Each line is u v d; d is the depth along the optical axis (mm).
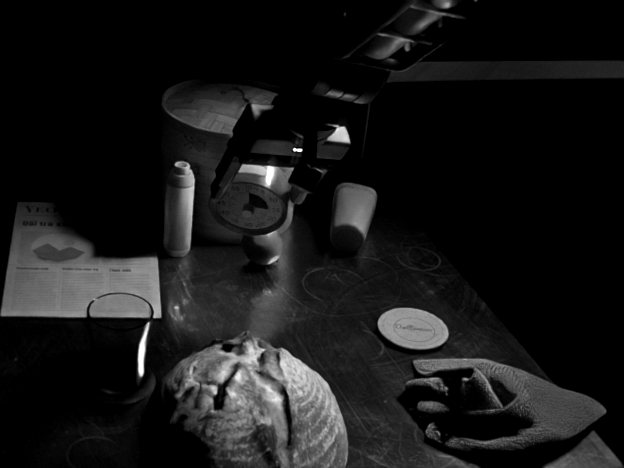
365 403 1269
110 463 1127
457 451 1204
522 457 1198
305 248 1557
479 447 1197
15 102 1675
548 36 3338
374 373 1321
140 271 1443
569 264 2453
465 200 2235
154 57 1953
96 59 1915
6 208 1552
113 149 1674
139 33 1919
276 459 1051
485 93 2250
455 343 1396
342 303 1446
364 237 1543
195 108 1507
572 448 1239
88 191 1624
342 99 1065
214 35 1972
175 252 1487
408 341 1374
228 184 1185
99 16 1876
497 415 1207
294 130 1102
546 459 1217
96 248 1479
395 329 1394
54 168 1674
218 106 1510
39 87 1904
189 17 1937
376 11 918
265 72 2048
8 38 1618
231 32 1981
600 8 3352
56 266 1428
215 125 1475
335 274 1506
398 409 1266
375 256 1561
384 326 1397
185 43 1960
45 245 1469
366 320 1418
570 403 1296
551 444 1209
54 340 1298
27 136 1664
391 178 2277
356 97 1058
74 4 1848
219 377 1106
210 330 1357
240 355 1144
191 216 1475
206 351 1159
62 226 1518
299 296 1448
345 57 981
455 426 1227
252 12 1975
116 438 1162
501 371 1290
